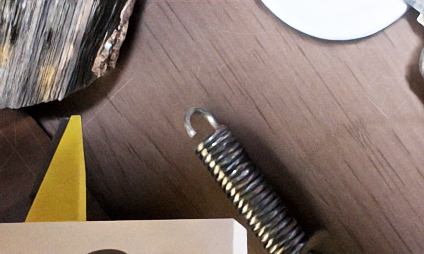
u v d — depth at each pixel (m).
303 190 0.303
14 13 0.281
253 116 0.304
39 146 0.347
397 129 0.277
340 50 0.279
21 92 0.294
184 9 0.305
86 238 0.116
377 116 0.279
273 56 0.292
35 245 0.115
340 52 0.279
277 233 0.299
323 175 0.297
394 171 0.282
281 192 0.308
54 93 0.290
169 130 0.326
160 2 0.310
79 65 0.285
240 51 0.299
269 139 0.304
